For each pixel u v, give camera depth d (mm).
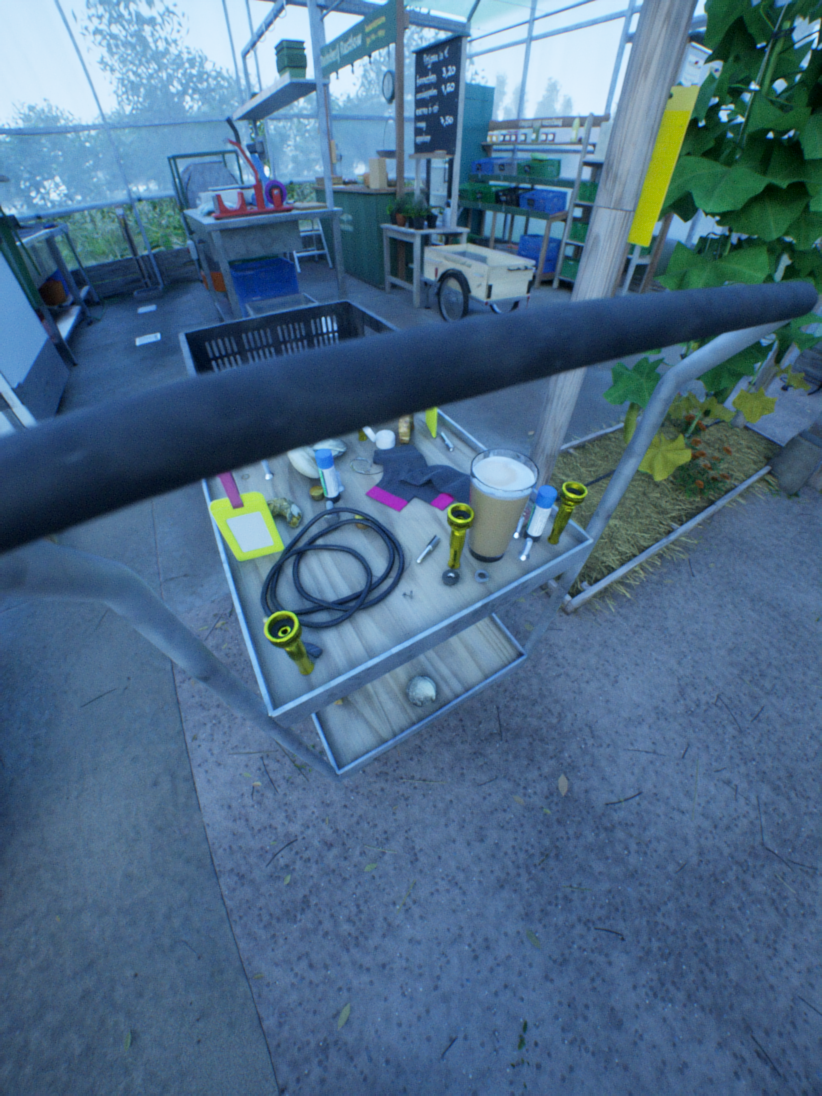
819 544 1390
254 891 691
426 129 2681
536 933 652
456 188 2758
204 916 653
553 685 1015
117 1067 495
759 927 629
